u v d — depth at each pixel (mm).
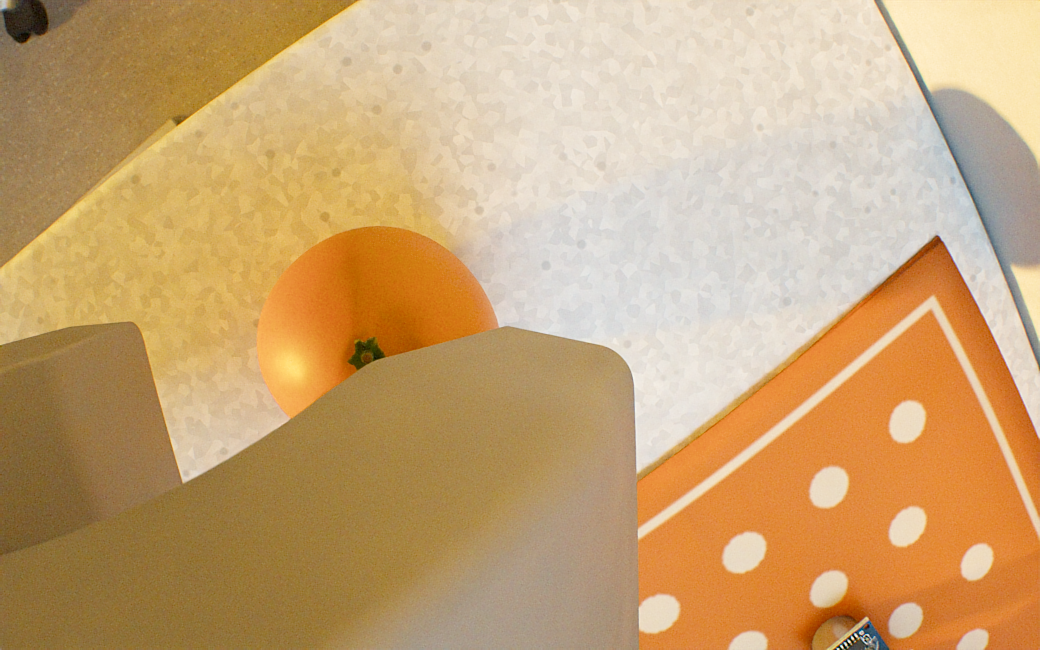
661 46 209
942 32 194
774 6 209
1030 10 156
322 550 54
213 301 212
